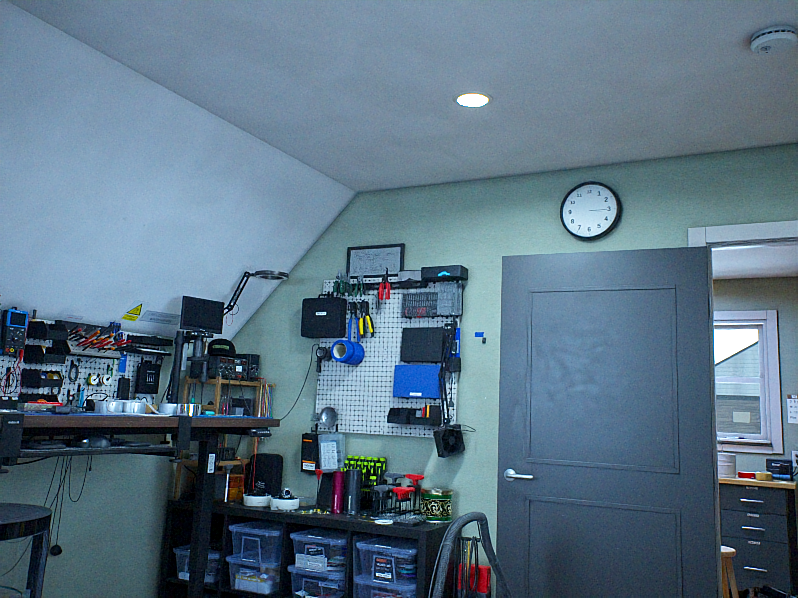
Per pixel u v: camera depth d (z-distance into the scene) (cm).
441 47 244.2
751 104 278.4
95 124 278.1
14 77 247.2
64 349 327.4
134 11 231.2
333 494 360.1
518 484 333.4
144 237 334.1
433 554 322.6
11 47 239.9
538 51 244.3
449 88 274.5
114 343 346.0
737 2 212.4
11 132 260.0
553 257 343.8
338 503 358.9
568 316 336.4
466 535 351.4
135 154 298.9
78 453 254.3
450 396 364.1
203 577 347.9
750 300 598.3
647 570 306.3
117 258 333.0
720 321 605.9
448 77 265.6
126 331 371.4
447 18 226.3
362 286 388.8
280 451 407.1
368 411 383.7
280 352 418.0
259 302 426.9
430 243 385.5
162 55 259.2
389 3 219.5
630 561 309.5
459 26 230.7
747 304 598.9
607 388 324.3
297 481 399.0
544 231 358.1
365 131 320.3
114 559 360.9
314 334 398.8
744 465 581.5
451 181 383.9
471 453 356.8
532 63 252.6
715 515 305.6
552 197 359.0
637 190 340.9
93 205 303.9
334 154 350.9
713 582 296.1
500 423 341.2
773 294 591.6
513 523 331.5
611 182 347.0
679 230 329.6
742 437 584.2
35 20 238.6
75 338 333.5
